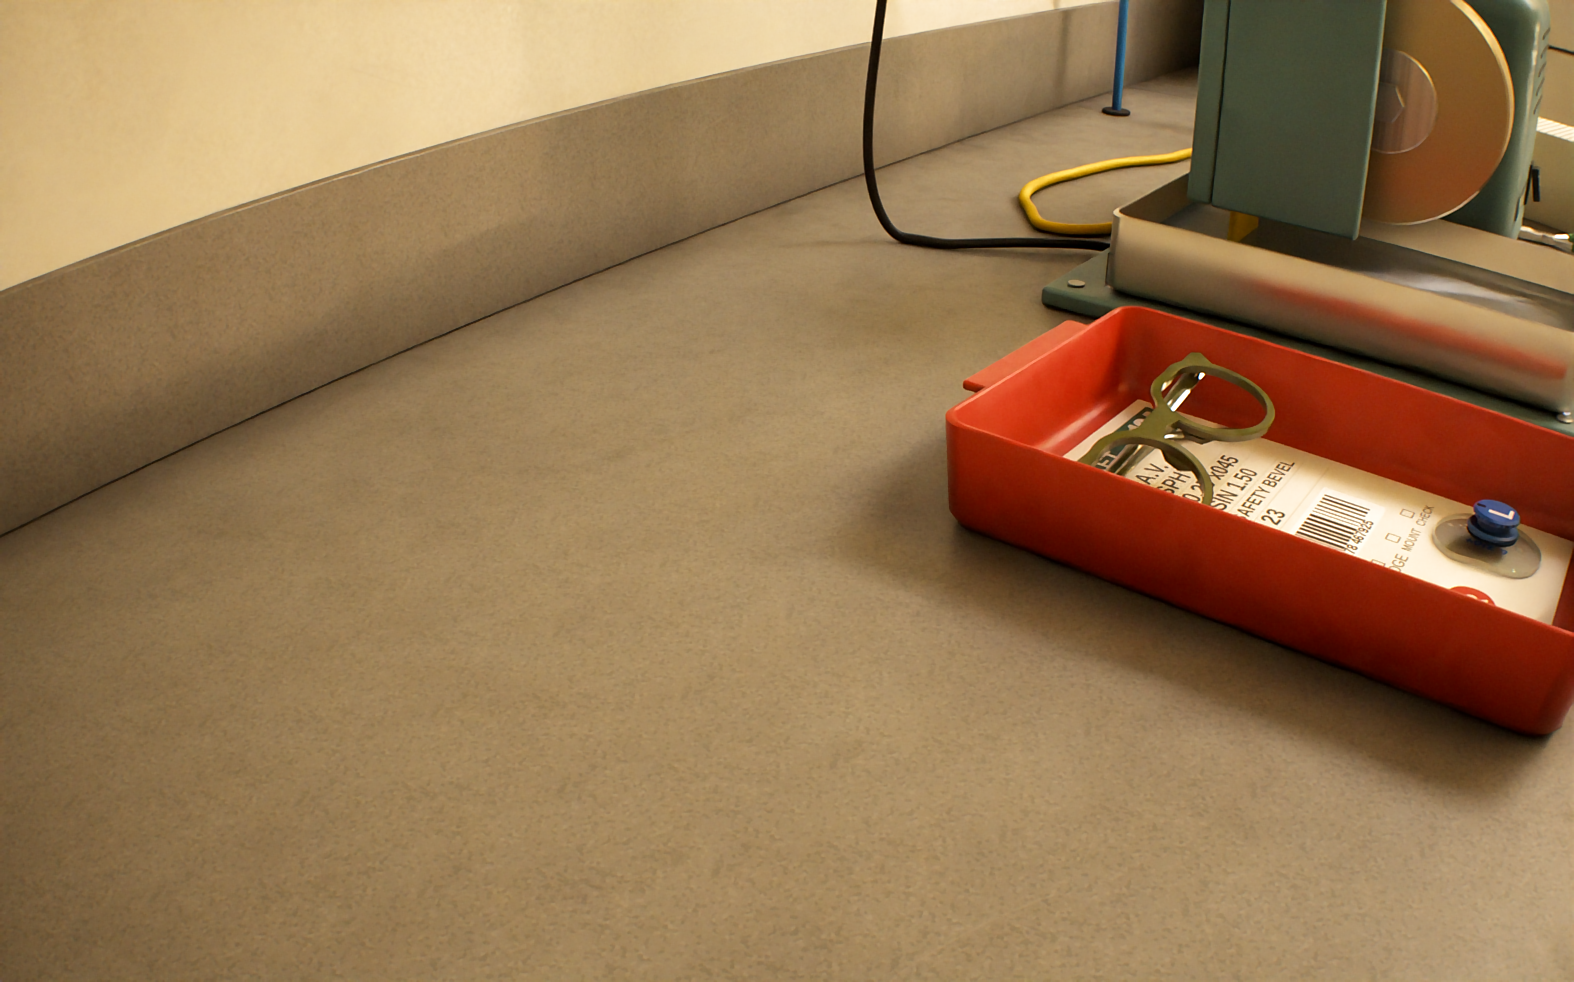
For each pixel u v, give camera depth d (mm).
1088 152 1048
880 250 787
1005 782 360
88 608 418
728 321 675
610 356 630
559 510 494
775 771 363
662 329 663
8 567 439
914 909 315
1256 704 391
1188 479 517
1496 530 459
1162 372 534
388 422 561
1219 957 297
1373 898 312
